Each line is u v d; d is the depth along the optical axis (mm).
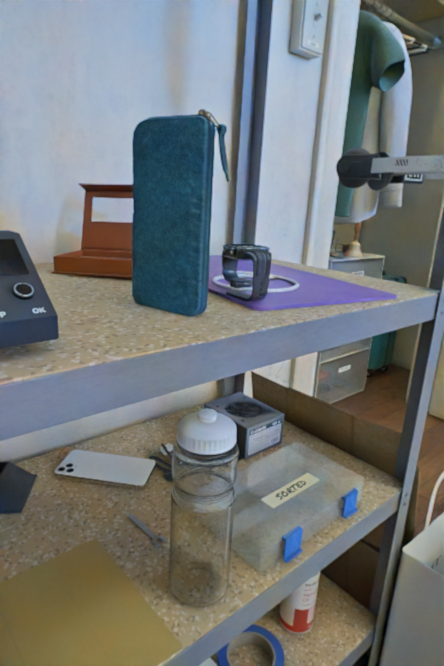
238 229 990
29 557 584
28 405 299
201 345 387
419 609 798
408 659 830
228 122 930
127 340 378
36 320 320
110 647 475
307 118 1076
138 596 536
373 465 854
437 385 1960
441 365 1934
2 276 330
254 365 438
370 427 826
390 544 835
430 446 1753
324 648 807
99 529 640
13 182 694
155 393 366
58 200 745
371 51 1526
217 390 1103
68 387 314
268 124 1001
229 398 930
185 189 431
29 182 709
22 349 343
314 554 620
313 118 1090
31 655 462
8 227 705
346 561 1005
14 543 606
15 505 665
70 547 605
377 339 2327
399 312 607
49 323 326
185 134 419
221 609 527
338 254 2023
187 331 412
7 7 635
